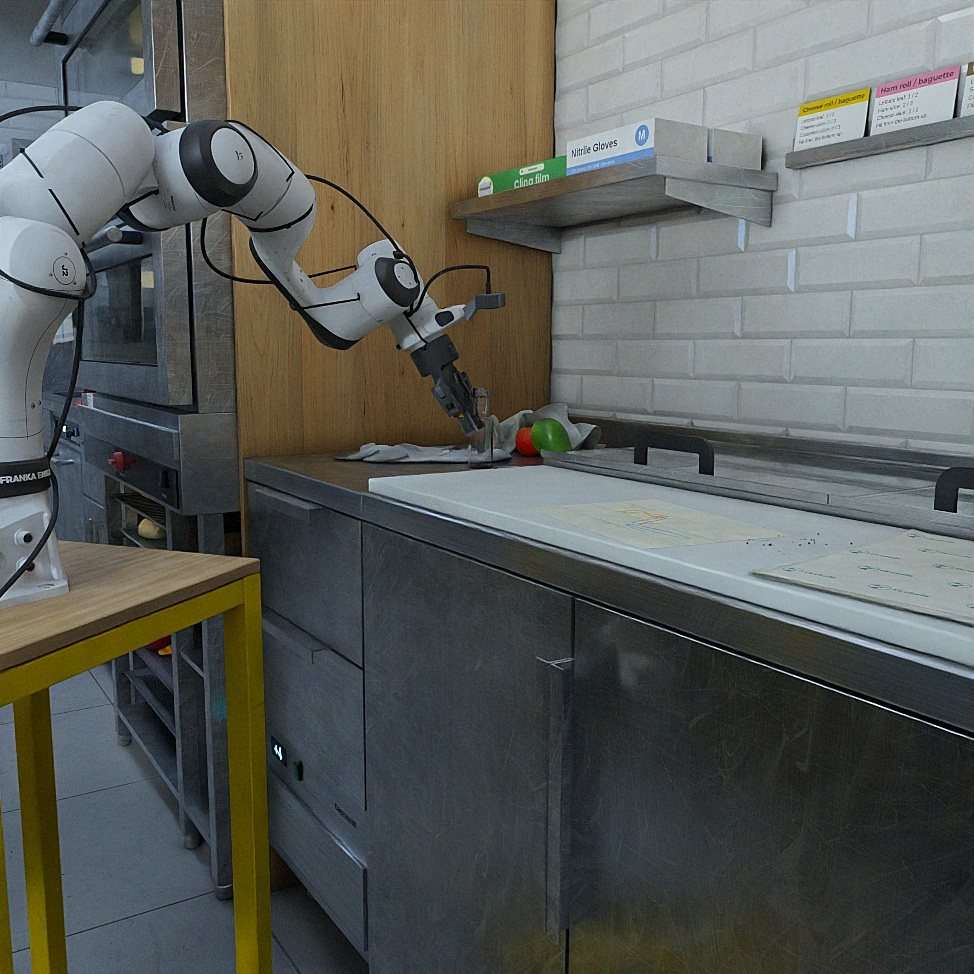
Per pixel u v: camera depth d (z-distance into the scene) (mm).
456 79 1948
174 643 2053
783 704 756
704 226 1747
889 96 1413
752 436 1665
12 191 1020
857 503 1058
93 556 1189
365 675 1420
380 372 1938
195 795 2109
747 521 1047
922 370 1408
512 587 1070
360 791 1468
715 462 1735
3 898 831
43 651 859
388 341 1939
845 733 709
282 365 1824
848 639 697
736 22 1649
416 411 1995
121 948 1772
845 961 725
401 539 1288
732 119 1676
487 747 1142
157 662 2447
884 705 682
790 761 755
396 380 1960
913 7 1377
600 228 1994
